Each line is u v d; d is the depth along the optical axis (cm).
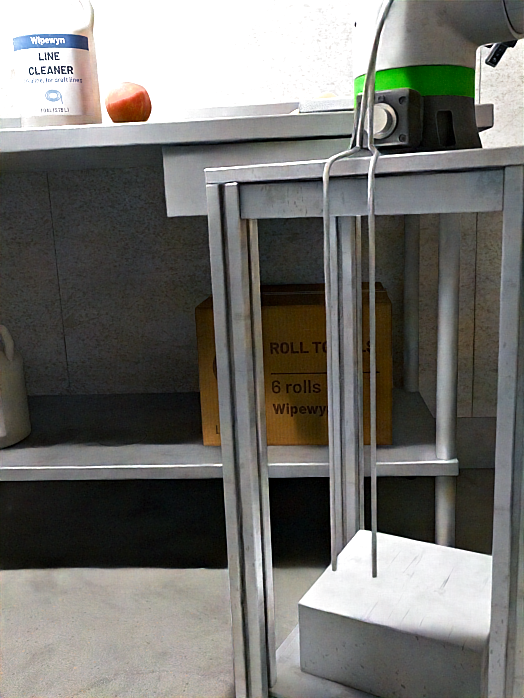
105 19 172.8
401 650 80.8
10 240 186.8
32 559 151.1
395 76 71.7
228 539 81.5
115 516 170.6
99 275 187.1
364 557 97.1
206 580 139.6
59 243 186.0
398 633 80.5
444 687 79.0
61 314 190.4
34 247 186.7
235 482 79.5
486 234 177.6
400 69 71.4
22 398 153.2
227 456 79.0
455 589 88.2
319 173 66.3
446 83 71.4
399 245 179.7
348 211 65.9
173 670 112.9
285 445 143.7
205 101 175.4
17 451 147.0
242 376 75.6
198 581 139.4
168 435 153.2
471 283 180.5
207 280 185.3
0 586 140.7
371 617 83.1
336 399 106.1
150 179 180.6
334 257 101.4
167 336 189.5
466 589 88.1
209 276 185.1
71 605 132.8
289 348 138.8
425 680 80.0
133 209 182.6
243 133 117.8
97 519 169.4
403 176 62.6
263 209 70.3
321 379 139.5
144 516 169.9
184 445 146.3
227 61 172.9
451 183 60.7
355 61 76.0
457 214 122.4
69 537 160.6
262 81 173.3
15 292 189.9
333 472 68.6
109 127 119.2
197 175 120.5
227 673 111.6
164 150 119.9
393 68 72.1
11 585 140.9
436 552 97.6
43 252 186.9
